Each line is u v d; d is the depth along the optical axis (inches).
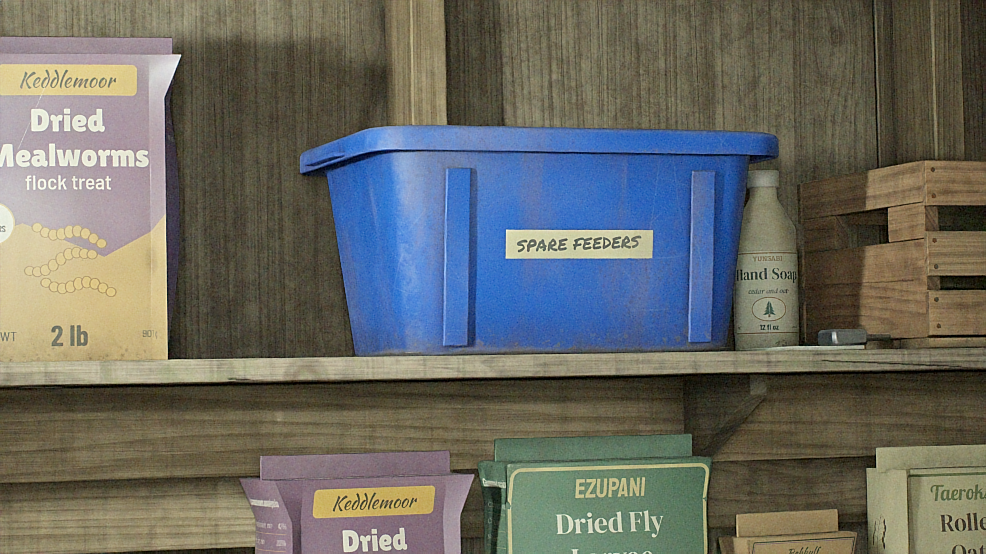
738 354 89.81
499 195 87.93
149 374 82.50
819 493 103.79
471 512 98.56
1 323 84.84
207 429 94.34
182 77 99.12
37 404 92.21
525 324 88.56
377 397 96.69
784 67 108.20
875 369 91.72
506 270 88.19
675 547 93.91
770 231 100.04
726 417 97.12
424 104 98.74
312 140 100.81
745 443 101.91
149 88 86.17
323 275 100.68
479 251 87.81
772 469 103.11
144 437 93.51
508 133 87.07
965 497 99.13
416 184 86.97
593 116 105.03
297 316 100.23
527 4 104.28
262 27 100.34
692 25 106.81
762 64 107.85
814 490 103.72
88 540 93.37
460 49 103.17
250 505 92.30
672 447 95.93
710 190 90.40
